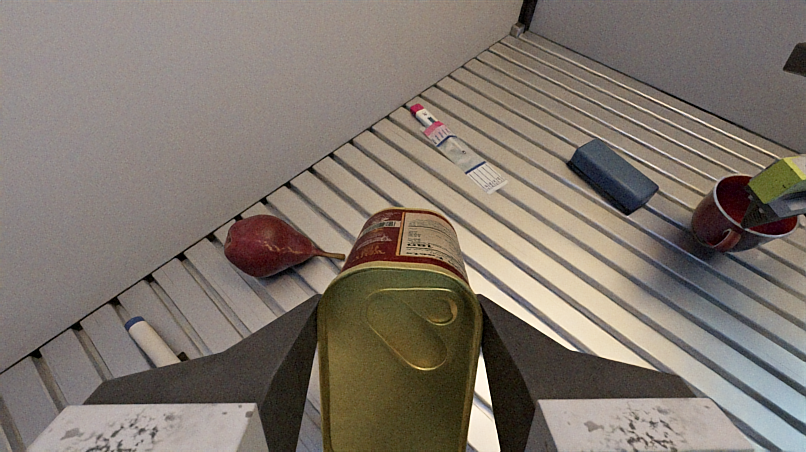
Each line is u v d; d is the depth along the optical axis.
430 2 0.485
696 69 0.569
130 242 0.365
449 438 0.142
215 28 0.306
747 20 0.496
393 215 0.175
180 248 0.416
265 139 0.415
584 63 0.658
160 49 0.285
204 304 0.387
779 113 0.533
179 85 0.311
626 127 0.565
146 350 0.341
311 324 0.117
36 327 0.344
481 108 0.580
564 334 0.389
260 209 0.458
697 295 0.410
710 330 0.394
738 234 0.378
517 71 0.638
